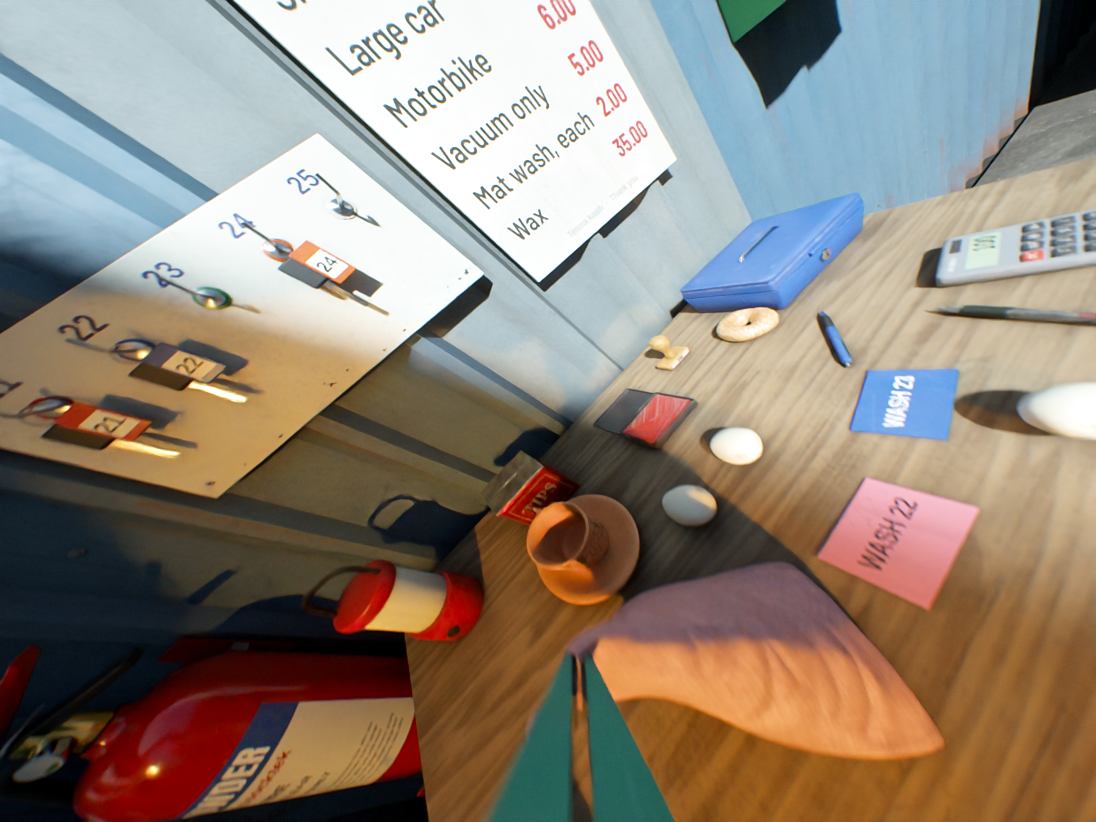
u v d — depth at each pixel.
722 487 0.349
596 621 0.325
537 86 0.440
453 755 0.314
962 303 0.339
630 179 0.546
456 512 0.574
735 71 0.616
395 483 0.509
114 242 0.317
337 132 0.359
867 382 0.336
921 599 0.213
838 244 0.495
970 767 0.166
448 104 0.396
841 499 0.279
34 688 0.366
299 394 0.387
